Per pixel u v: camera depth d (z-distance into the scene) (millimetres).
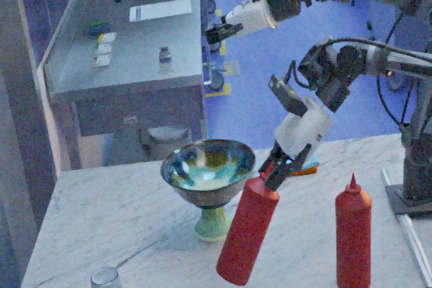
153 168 2206
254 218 1506
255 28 1657
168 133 4062
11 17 2479
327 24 5881
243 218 1515
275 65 5311
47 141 2692
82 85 2801
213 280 1713
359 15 5958
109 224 1976
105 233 1942
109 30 3314
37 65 2687
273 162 1508
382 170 1980
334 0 1618
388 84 4651
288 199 1962
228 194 1743
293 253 1759
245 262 1539
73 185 2183
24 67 2554
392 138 2166
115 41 3177
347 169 2052
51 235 1968
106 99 2866
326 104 1448
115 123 2909
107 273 1605
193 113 2842
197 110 2837
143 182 2143
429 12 1605
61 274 1813
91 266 1824
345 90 1442
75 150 2909
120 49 3083
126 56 3003
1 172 2728
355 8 6113
